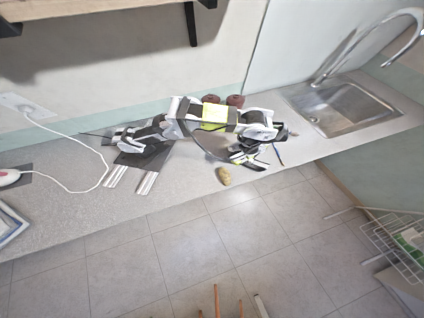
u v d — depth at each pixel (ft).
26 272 3.505
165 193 1.618
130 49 1.232
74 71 1.260
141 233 3.896
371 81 2.548
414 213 2.900
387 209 3.351
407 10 1.342
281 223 4.002
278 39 1.562
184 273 3.486
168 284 3.390
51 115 1.572
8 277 3.461
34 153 1.870
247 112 0.927
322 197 4.340
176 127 0.881
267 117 1.019
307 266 3.543
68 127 1.868
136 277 3.454
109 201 1.578
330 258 3.619
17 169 1.728
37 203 1.571
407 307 3.002
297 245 3.753
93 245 3.767
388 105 2.254
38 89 1.309
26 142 1.890
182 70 1.587
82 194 1.616
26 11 0.568
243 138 1.179
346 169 3.970
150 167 1.646
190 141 1.952
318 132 2.009
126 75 1.442
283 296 3.284
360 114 2.601
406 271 3.280
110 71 1.356
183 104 0.810
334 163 4.225
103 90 1.521
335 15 1.500
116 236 3.864
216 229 3.940
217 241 3.801
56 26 0.964
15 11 0.560
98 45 1.135
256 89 2.317
